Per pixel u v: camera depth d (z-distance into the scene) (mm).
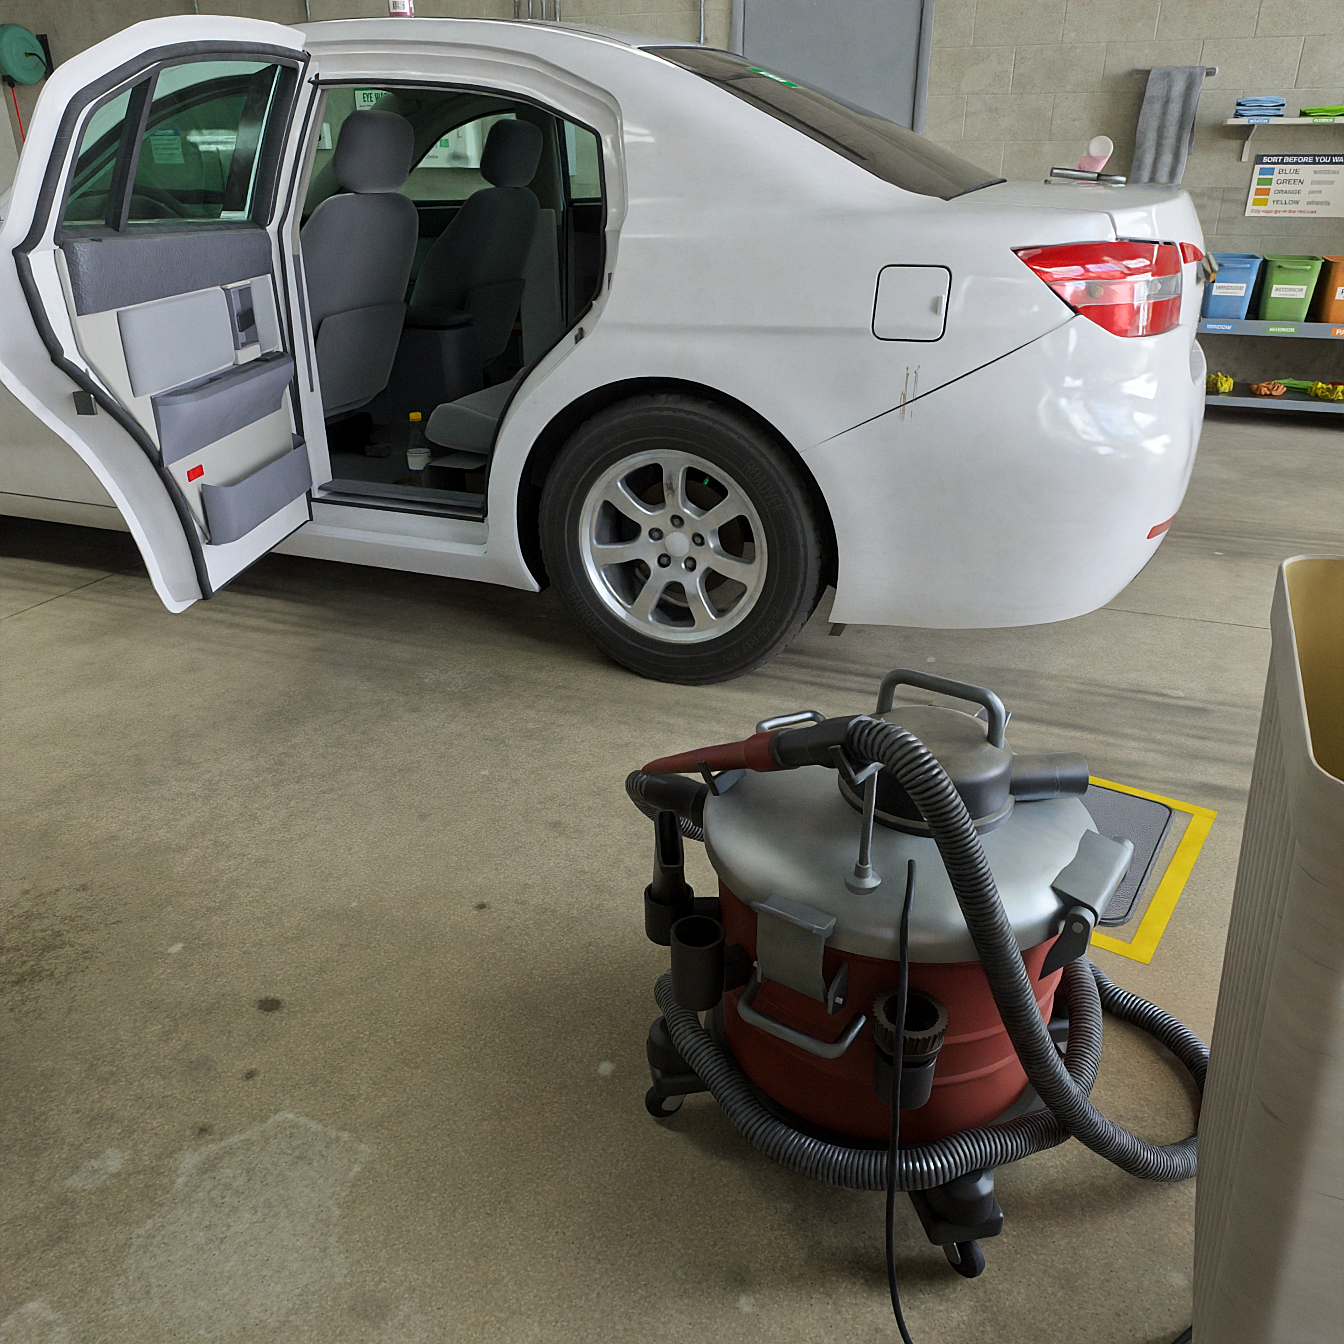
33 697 2564
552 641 2862
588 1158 1378
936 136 5469
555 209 3906
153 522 2220
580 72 2339
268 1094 1473
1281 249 5146
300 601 3122
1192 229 2290
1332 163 4944
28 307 1745
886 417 2186
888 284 2109
